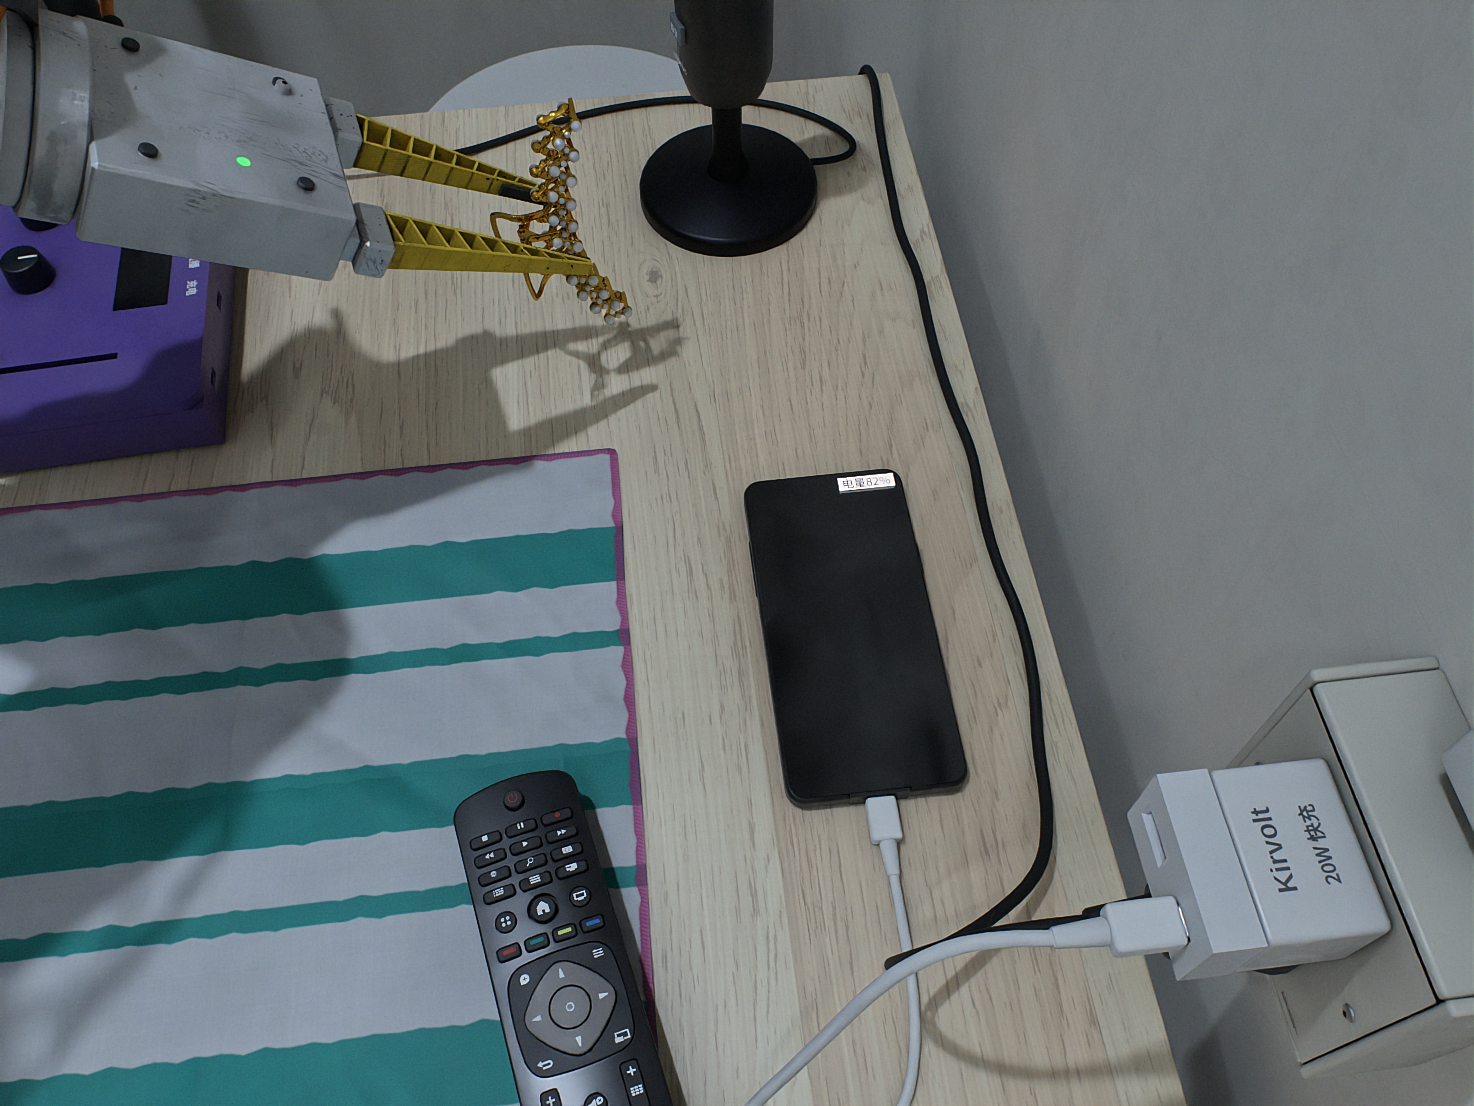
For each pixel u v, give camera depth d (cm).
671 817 49.1
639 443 59.2
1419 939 27.4
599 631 53.6
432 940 46.6
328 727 51.3
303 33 126.3
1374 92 31.2
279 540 56.4
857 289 64.4
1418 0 29.1
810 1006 45.2
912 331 62.7
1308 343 35.6
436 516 57.0
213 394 58.6
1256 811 29.6
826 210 67.6
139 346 58.1
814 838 48.6
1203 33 40.0
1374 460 32.9
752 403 60.4
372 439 59.5
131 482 58.4
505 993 43.4
